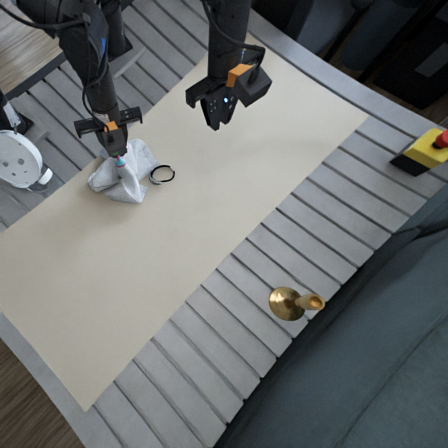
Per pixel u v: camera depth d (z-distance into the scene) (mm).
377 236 666
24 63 1722
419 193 696
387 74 1609
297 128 743
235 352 608
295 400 577
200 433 559
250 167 715
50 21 399
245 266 657
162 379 582
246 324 612
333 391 518
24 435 1215
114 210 684
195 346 610
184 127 748
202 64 797
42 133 726
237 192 697
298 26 918
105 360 590
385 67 1696
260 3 950
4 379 1268
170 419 564
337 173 719
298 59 798
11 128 692
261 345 612
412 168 692
